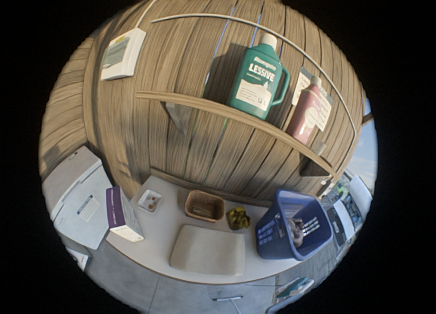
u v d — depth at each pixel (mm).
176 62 274
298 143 183
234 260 248
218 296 305
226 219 487
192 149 470
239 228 423
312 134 317
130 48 169
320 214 309
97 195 505
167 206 462
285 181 486
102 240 412
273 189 530
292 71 209
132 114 415
